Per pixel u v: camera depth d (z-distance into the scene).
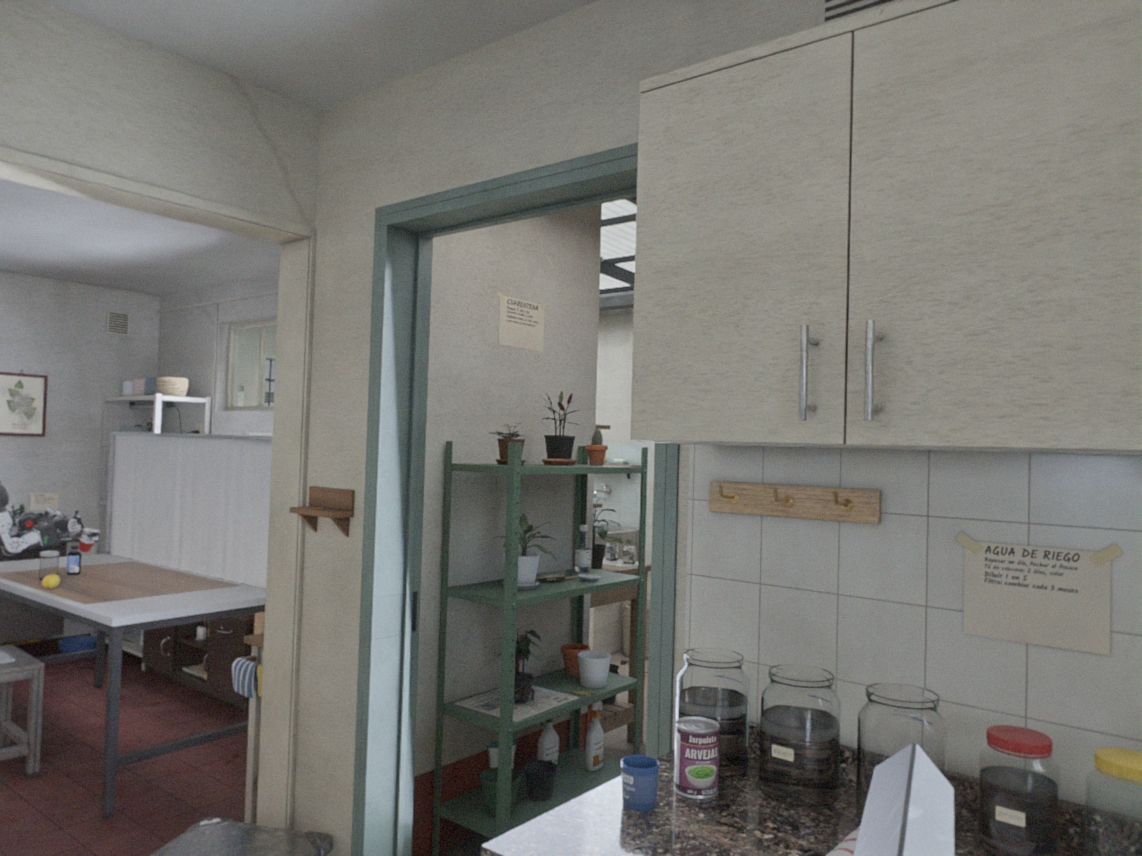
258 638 2.931
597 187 1.914
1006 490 1.311
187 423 5.633
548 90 1.956
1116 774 1.089
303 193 2.500
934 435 1.096
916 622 1.387
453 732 2.992
